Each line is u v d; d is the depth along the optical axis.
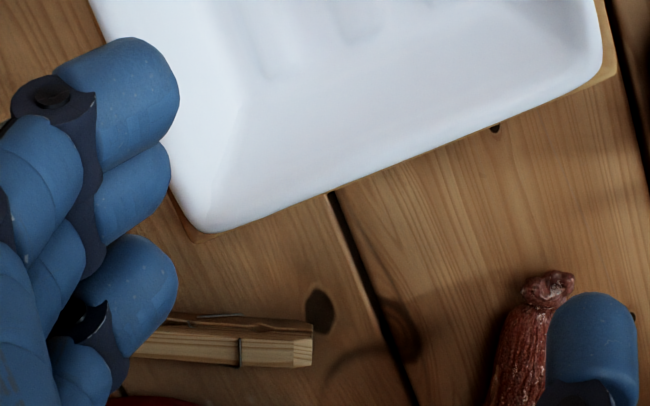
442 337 0.281
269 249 0.270
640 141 0.260
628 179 0.257
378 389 0.290
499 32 0.207
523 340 0.259
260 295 0.276
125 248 0.131
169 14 0.205
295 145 0.211
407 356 0.284
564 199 0.260
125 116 0.108
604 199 0.259
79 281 0.121
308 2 0.215
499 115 0.197
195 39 0.213
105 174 0.120
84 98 0.104
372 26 0.214
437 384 0.288
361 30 0.214
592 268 0.269
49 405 0.071
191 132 0.208
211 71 0.217
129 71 0.109
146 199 0.126
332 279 0.273
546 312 0.260
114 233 0.124
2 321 0.075
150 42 0.198
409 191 0.260
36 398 0.070
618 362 0.135
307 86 0.221
